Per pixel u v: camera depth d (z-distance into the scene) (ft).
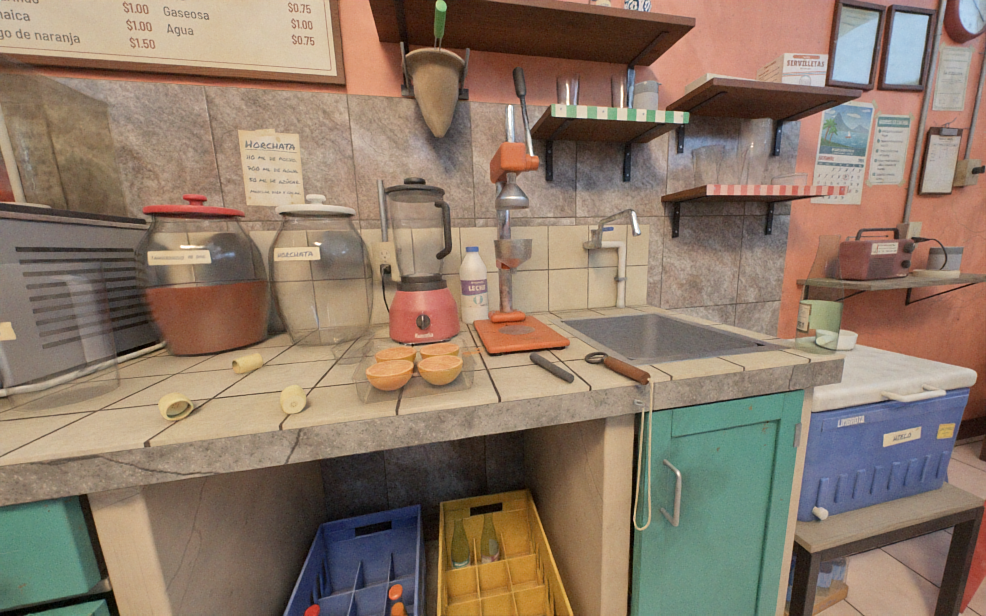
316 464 3.338
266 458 1.397
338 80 2.905
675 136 3.730
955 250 4.345
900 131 4.388
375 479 3.627
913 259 4.816
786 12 3.775
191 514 1.696
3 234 1.751
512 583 3.281
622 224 3.705
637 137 3.396
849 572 3.520
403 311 2.468
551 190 3.529
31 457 1.221
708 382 1.828
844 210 4.405
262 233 2.979
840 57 4.000
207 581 1.775
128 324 2.417
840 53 3.991
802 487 2.550
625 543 2.034
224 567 1.913
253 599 2.165
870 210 4.499
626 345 3.340
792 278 4.402
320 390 1.730
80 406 1.630
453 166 3.283
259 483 2.318
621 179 3.676
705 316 4.205
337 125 3.017
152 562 1.476
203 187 2.879
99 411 1.568
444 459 3.761
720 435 1.963
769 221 4.141
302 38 2.801
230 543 1.977
